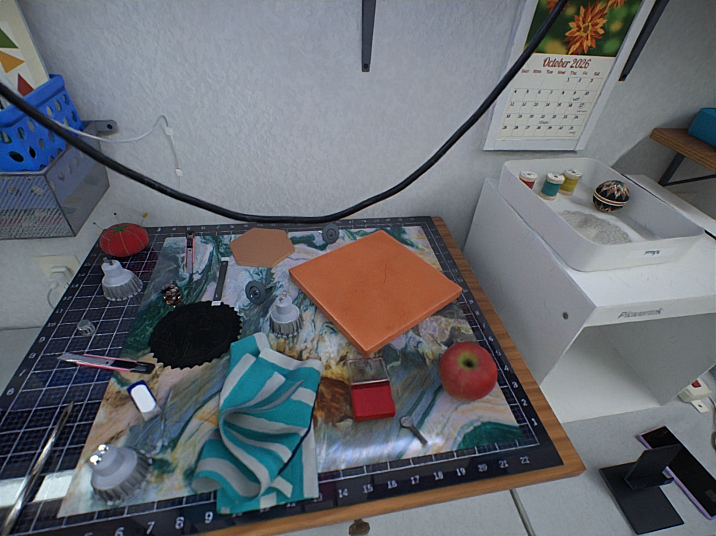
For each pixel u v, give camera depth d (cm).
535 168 64.8
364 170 67.5
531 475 39.1
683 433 70.4
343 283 55.5
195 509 34.1
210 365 45.5
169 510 33.8
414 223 73.1
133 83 51.7
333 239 65.7
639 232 56.9
